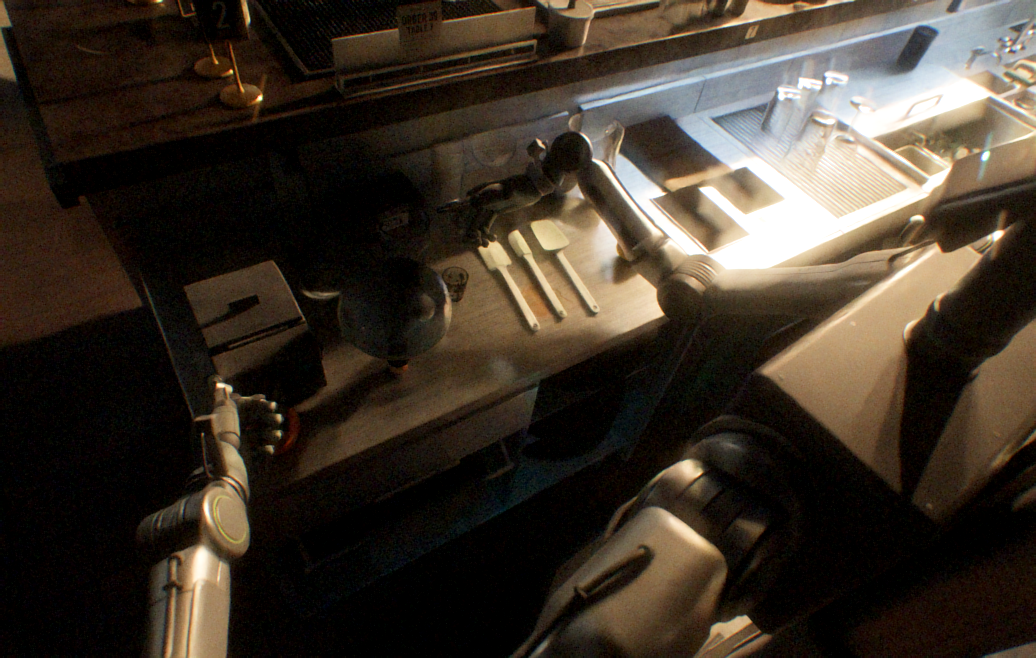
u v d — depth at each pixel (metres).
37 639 1.413
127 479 1.665
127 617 1.461
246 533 0.600
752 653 0.850
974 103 1.948
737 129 1.660
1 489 1.611
